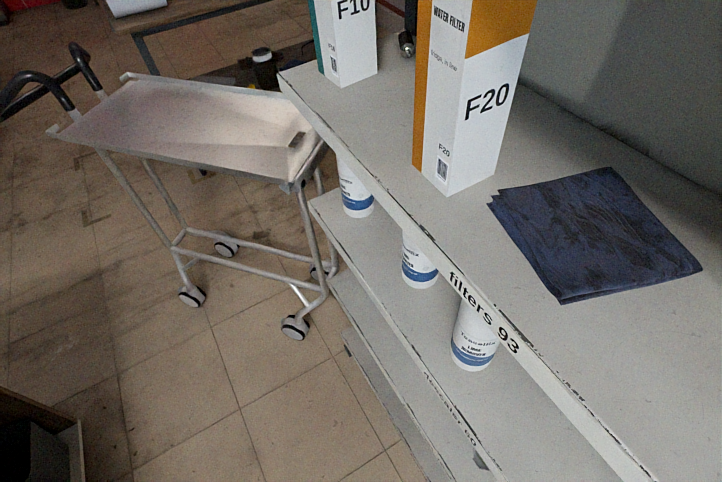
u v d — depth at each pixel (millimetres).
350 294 1169
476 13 318
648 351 340
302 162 961
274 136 1037
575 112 560
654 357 337
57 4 4408
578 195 446
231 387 1546
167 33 3743
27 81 1069
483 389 640
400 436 1269
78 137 1099
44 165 2552
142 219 2176
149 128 1104
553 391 343
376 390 1342
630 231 409
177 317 1764
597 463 565
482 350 588
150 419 1489
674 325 354
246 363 1604
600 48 492
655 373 329
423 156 479
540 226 423
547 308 373
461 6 322
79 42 3737
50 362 1669
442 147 434
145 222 2159
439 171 461
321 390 1514
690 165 460
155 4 1757
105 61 3451
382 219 890
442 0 337
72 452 1335
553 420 604
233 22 3800
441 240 433
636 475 294
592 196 444
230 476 1350
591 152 506
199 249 2008
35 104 3054
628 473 301
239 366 1598
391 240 850
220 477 1350
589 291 363
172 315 1772
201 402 1516
